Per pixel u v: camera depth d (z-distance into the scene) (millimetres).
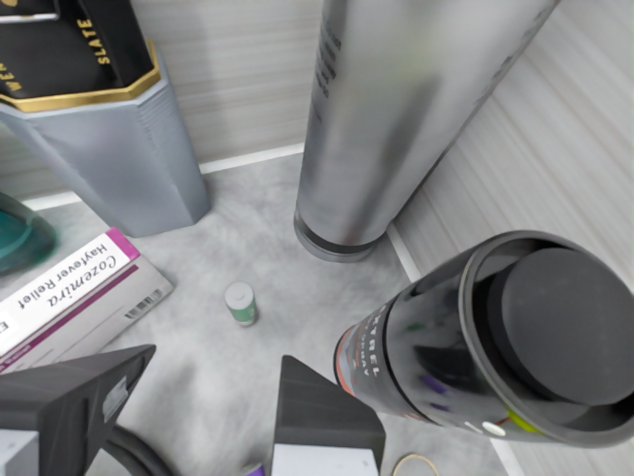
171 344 189
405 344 91
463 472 183
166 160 160
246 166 249
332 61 104
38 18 94
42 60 104
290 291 213
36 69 106
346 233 184
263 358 193
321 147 138
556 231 124
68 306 136
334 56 102
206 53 166
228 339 195
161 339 190
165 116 143
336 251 208
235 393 184
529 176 128
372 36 87
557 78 109
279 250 224
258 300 207
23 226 175
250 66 182
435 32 80
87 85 116
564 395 62
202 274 209
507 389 63
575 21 99
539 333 65
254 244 223
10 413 68
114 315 169
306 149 156
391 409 128
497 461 188
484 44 83
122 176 159
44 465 72
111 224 201
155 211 193
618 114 96
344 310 212
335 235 189
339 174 141
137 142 143
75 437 83
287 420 76
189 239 218
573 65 103
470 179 157
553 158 117
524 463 179
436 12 76
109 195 167
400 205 168
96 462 162
